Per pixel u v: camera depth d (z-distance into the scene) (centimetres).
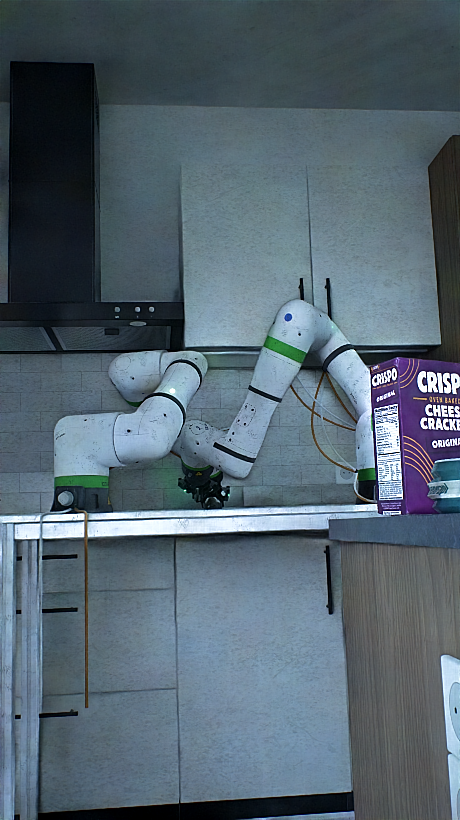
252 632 228.6
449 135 324.5
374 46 279.8
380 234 276.6
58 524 174.6
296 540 234.0
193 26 265.2
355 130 320.7
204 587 229.3
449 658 69.3
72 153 277.6
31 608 203.7
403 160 320.7
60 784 217.2
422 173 281.8
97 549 228.0
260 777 222.6
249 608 229.6
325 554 234.2
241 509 178.9
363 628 101.5
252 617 229.3
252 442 219.3
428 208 279.9
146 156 310.2
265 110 318.2
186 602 228.1
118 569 227.7
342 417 300.0
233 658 227.0
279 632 229.4
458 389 109.0
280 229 273.3
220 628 227.9
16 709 219.1
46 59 280.9
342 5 257.0
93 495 190.0
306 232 274.0
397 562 86.5
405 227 277.9
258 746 223.9
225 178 274.2
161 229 306.1
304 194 276.2
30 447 286.9
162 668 224.6
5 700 167.7
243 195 273.9
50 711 219.9
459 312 256.5
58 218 273.4
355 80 301.0
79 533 174.8
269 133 316.8
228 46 276.9
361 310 271.5
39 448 287.1
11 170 274.5
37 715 202.1
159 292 302.1
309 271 271.9
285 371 216.2
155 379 224.4
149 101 310.9
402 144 321.8
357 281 273.0
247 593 230.2
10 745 166.4
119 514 176.1
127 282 301.5
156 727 222.0
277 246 272.2
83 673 222.4
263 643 228.5
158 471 290.0
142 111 313.0
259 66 289.6
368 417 199.9
